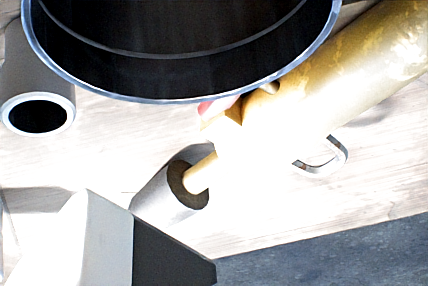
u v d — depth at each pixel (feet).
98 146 1.633
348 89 1.415
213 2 1.041
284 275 8.515
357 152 1.709
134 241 0.351
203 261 0.368
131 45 0.999
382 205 1.843
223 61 0.991
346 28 1.434
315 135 1.480
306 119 1.460
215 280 0.364
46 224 1.794
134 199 1.670
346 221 1.874
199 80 0.986
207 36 1.014
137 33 1.010
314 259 8.355
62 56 0.935
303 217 1.851
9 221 1.775
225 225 1.848
